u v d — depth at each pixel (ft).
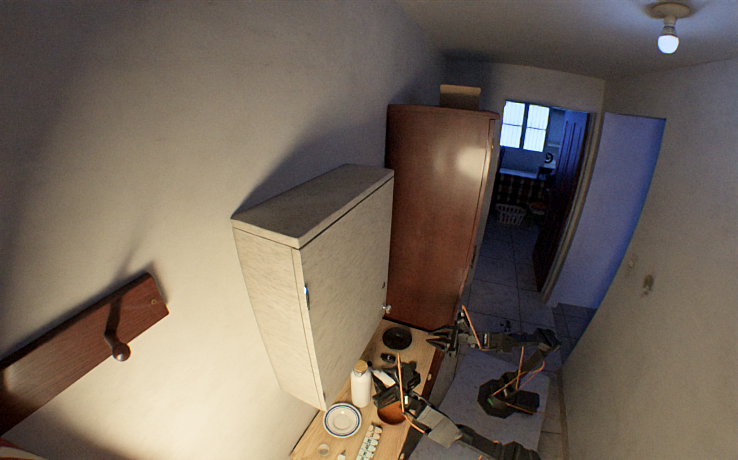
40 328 0.483
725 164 1.750
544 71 6.134
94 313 0.655
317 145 2.047
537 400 2.970
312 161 2.026
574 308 7.785
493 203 15.236
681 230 2.517
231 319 1.449
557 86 6.126
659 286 2.794
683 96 2.499
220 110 1.172
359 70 2.431
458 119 2.976
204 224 1.208
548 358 6.050
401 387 1.834
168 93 0.893
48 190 0.519
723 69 1.649
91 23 0.516
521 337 2.658
